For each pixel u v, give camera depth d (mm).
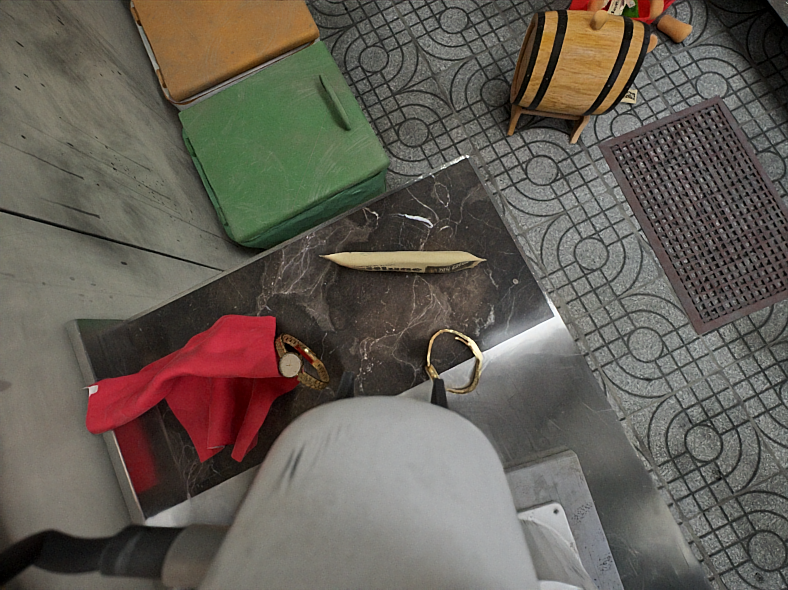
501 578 52
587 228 1129
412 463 66
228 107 601
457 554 52
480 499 64
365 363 319
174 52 621
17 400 234
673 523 290
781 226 1093
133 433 289
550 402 307
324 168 577
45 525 217
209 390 314
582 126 1103
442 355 316
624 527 291
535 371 311
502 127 1189
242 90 604
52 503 225
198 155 593
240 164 586
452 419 84
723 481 1013
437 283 325
